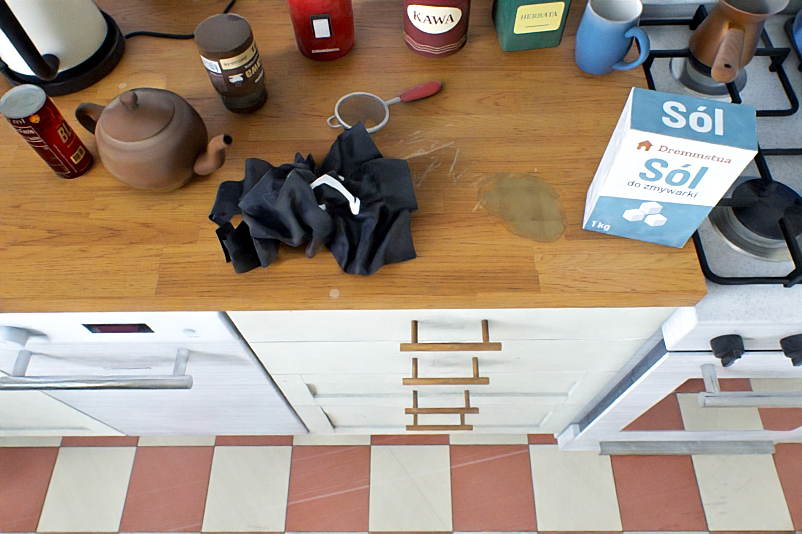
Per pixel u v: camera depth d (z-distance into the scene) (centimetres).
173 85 85.6
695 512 137.8
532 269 69.1
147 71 87.2
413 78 85.2
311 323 79.4
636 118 56.6
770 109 87.3
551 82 84.2
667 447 126.4
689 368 83.8
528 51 87.5
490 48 88.0
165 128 68.5
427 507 139.6
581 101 82.2
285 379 101.1
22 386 84.8
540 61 86.4
